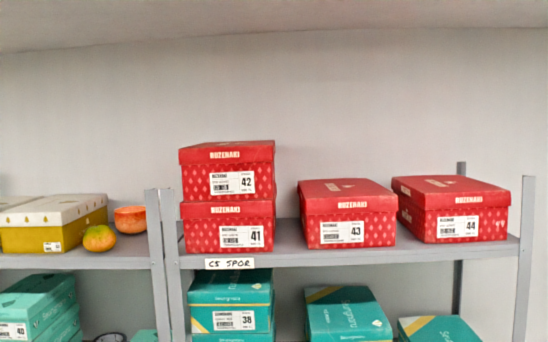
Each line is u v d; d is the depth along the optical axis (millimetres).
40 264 1014
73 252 1048
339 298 1219
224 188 984
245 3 975
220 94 1335
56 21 1012
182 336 1014
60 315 1227
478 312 1382
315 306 1172
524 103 1289
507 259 1354
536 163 1310
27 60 1351
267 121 1338
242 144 1046
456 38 1275
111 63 1339
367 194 999
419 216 1031
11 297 1127
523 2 978
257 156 967
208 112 1344
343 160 1342
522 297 961
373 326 1032
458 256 959
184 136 1357
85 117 1366
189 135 1356
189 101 1343
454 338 1152
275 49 1309
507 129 1302
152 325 1445
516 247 949
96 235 1018
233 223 991
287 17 1123
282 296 1408
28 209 1073
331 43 1298
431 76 1295
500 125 1302
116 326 1453
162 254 990
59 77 1353
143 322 1446
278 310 1415
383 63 1298
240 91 1331
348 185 1157
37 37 1160
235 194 985
